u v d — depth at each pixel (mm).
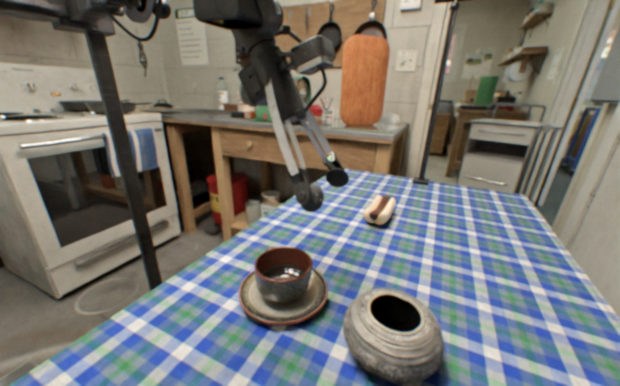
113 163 1422
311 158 1419
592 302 462
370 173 1162
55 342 1192
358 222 723
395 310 384
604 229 1187
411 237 655
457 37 4790
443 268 541
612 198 1179
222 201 1815
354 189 966
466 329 402
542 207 2793
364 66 1272
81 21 608
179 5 2105
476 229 702
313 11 1689
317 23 1702
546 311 440
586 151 1804
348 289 477
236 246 597
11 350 1151
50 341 1196
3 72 1434
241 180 2057
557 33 2779
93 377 322
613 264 1086
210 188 2055
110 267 1589
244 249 587
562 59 2525
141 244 898
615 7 2145
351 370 338
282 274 478
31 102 1537
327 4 1641
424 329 322
